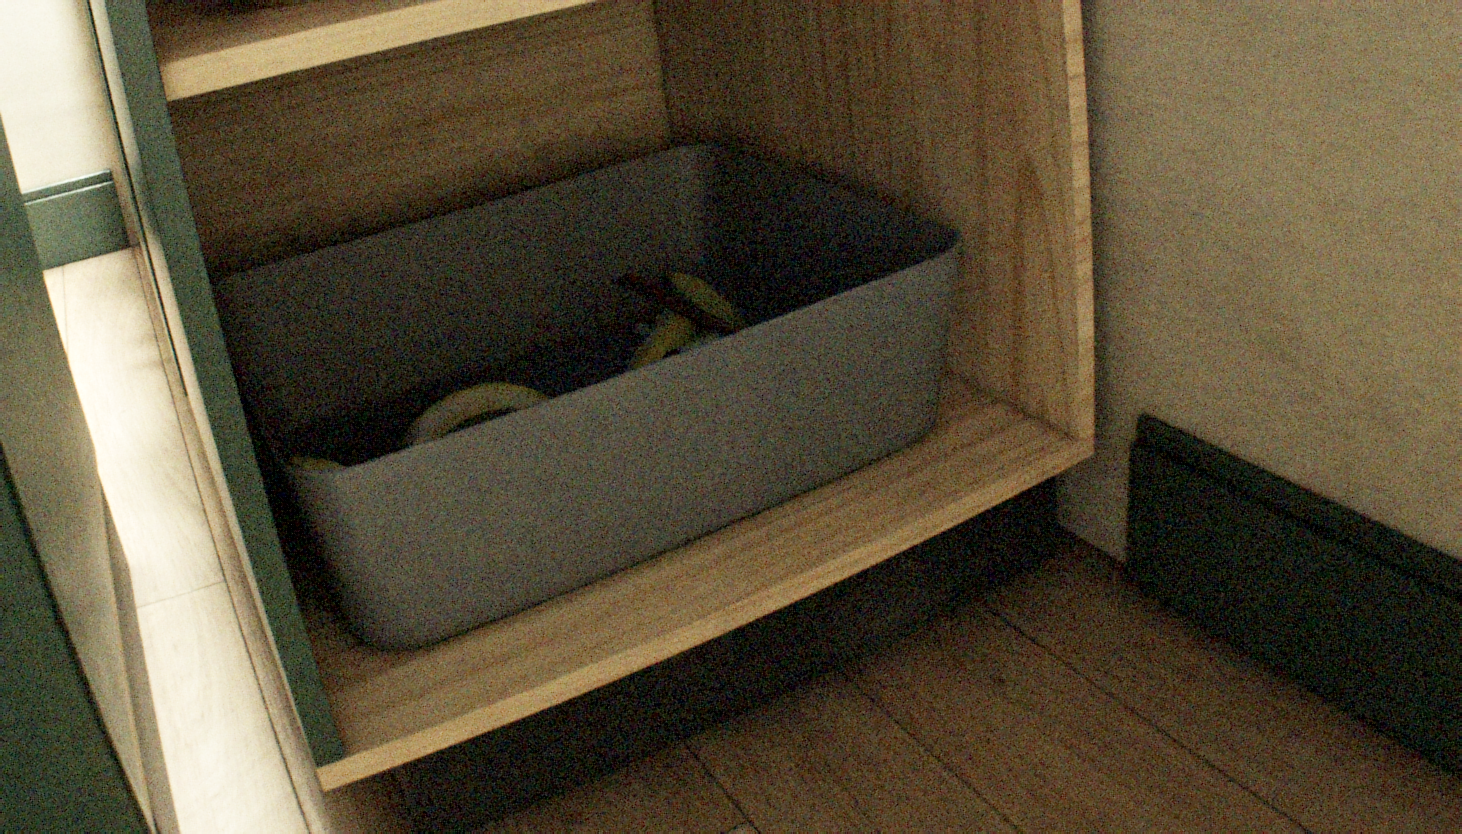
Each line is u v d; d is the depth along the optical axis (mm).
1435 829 541
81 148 2043
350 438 1033
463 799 727
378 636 740
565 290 1159
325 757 651
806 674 821
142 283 1897
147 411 1431
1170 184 764
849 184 1061
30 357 788
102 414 1439
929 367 868
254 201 1199
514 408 959
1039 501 885
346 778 658
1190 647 768
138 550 1126
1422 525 612
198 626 994
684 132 1338
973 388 952
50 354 938
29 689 570
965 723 753
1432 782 578
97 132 2049
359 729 680
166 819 702
